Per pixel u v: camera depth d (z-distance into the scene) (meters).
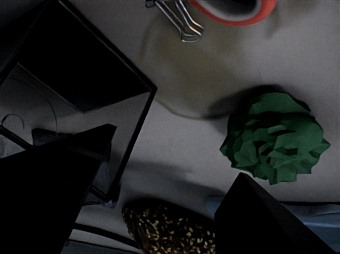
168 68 0.234
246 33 0.197
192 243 0.383
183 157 0.314
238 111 0.246
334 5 0.173
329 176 0.275
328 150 0.253
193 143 0.293
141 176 0.364
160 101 0.262
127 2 0.204
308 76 0.208
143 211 0.393
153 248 0.393
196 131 0.279
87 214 0.493
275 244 0.057
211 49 0.211
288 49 0.198
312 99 0.221
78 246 0.599
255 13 0.171
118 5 0.207
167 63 0.230
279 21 0.186
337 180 0.276
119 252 0.571
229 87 0.232
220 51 0.211
